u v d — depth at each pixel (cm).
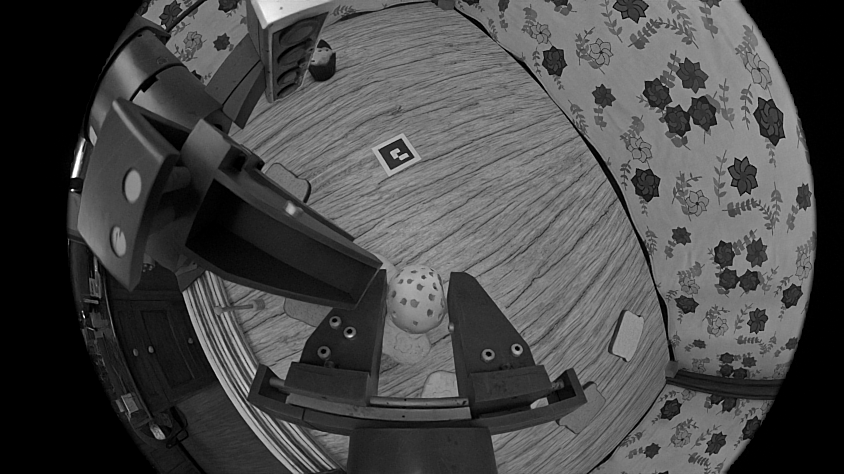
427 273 14.2
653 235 38.1
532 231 37.2
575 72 35.4
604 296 37.1
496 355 9.4
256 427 20.6
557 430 30.2
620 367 34.7
